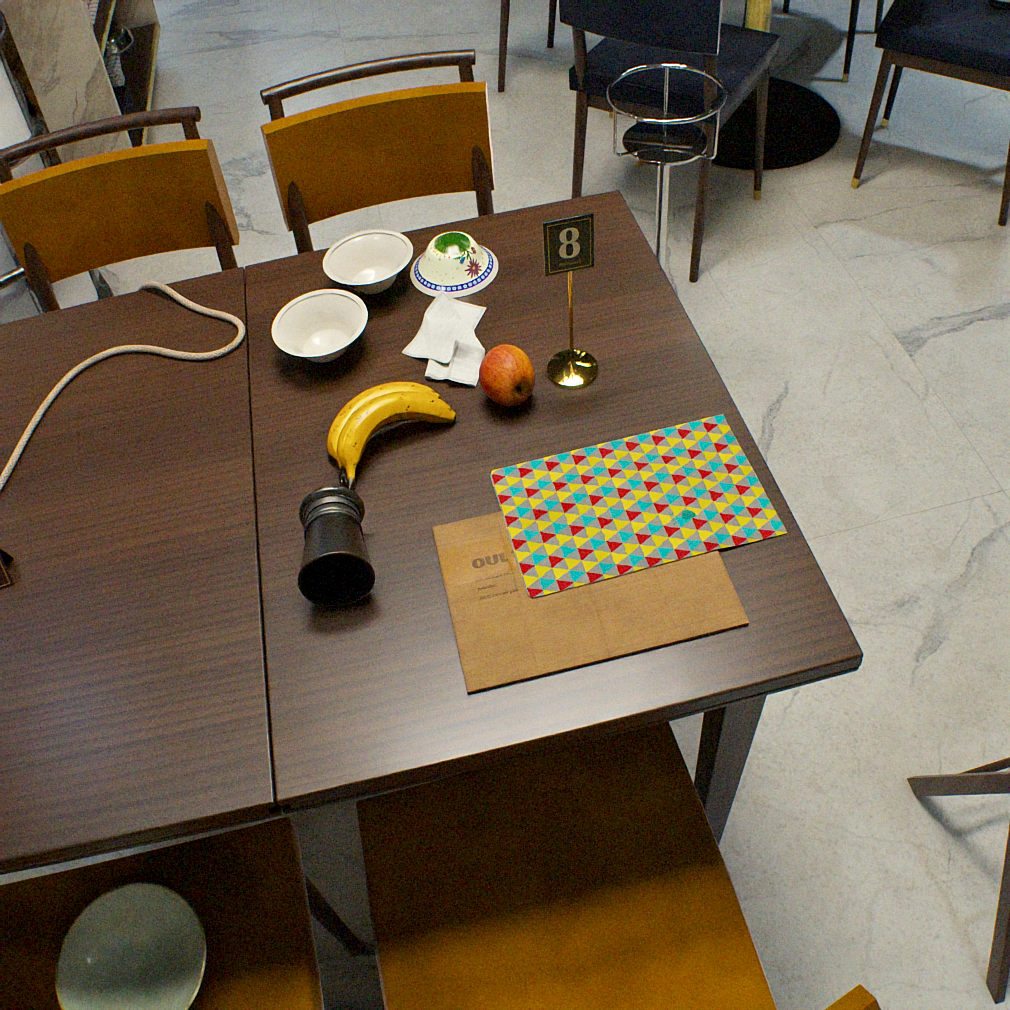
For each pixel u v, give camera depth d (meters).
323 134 1.648
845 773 1.650
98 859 1.654
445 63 1.634
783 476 2.088
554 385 1.217
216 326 1.351
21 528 1.138
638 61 2.351
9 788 0.919
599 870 1.107
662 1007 1.005
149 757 0.931
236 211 2.937
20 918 1.114
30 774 0.927
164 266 2.784
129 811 0.896
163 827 0.885
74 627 1.038
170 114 1.585
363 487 1.134
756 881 1.547
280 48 3.681
